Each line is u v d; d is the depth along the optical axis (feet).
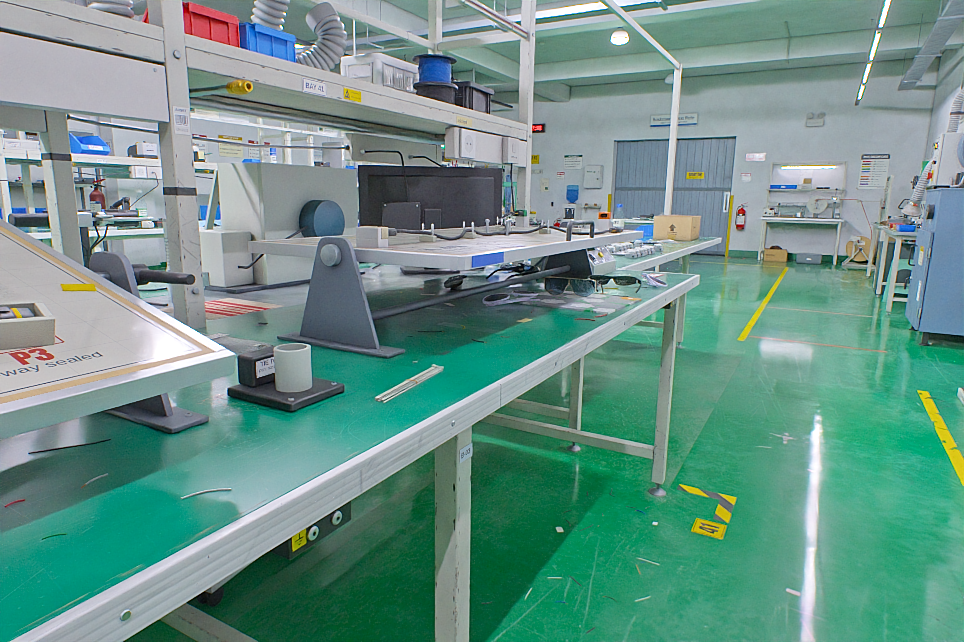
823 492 7.232
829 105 34.804
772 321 17.702
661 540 6.151
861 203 34.805
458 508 2.770
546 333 3.615
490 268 6.977
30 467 1.749
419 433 2.090
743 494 7.151
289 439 1.979
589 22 23.771
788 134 36.056
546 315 4.181
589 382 11.471
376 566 5.644
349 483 1.789
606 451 8.319
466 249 3.230
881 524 6.526
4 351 1.495
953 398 10.853
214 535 1.412
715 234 39.865
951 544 6.161
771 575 5.600
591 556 5.856
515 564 5.708
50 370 1.467
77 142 13.954
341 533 6.188
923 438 8.959
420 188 6.295
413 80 6.619
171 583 1.303
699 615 5.042
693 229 12.669
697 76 38.008
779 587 5.427
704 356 13.546
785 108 35.916
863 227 34.945
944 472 7.827
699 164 39.625
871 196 34.513
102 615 1.177
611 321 4.000
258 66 3.788
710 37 29.119
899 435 9.062
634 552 5.934
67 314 1.755
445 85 6.169
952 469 7.920
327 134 20.345
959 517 6.699
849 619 5.022
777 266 33.305
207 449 1.891
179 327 1.851
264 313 4.095
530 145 7.274
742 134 37.279
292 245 3.375
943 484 7.488
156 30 3.202
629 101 40.316
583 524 6.433
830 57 28.630
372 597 5.205
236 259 5.044
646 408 10.076
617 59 32.974
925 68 27.705
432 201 6.339
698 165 39.695
